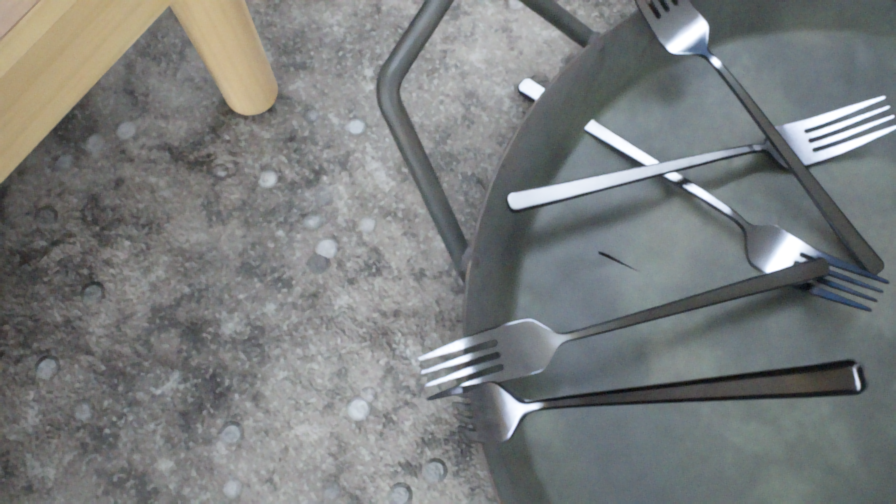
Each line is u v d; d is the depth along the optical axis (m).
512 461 0.383
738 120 0.453
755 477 0.399
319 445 0.403
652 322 0.419
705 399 0.277
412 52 0.348
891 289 0.428
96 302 0.421
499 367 0.400
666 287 0.424
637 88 0.456
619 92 0.453
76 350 0.414
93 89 0.456
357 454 0.402
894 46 0.469
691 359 0.414
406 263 0.431
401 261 0.431
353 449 0.403
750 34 0.467
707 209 0.437
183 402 0.407
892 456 0.403
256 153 0.447
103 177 0.441
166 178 0.442
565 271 0.425
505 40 0.470
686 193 0.440
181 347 0.415
